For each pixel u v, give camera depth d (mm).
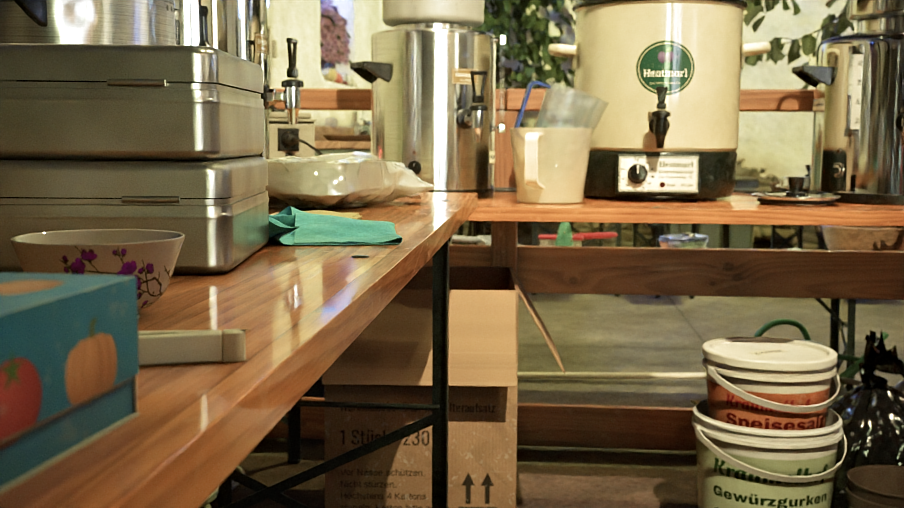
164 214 827
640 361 4178
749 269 2886
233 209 848
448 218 1423
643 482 2723
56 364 359
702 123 2269
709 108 2273
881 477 2252
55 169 820
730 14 2283
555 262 2930
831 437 2130
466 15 2314
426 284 2560
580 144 2177
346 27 5429
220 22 1765
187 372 498
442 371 1806
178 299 716
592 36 2327
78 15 1334
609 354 4308
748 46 2336
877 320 5151
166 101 820
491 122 2377
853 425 2357
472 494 2207
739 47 2334
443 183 2303
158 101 820
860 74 2230
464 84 2296
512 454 2196
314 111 4418
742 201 2319
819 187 2345
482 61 2324
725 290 2898
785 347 2269
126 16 1366
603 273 2922
